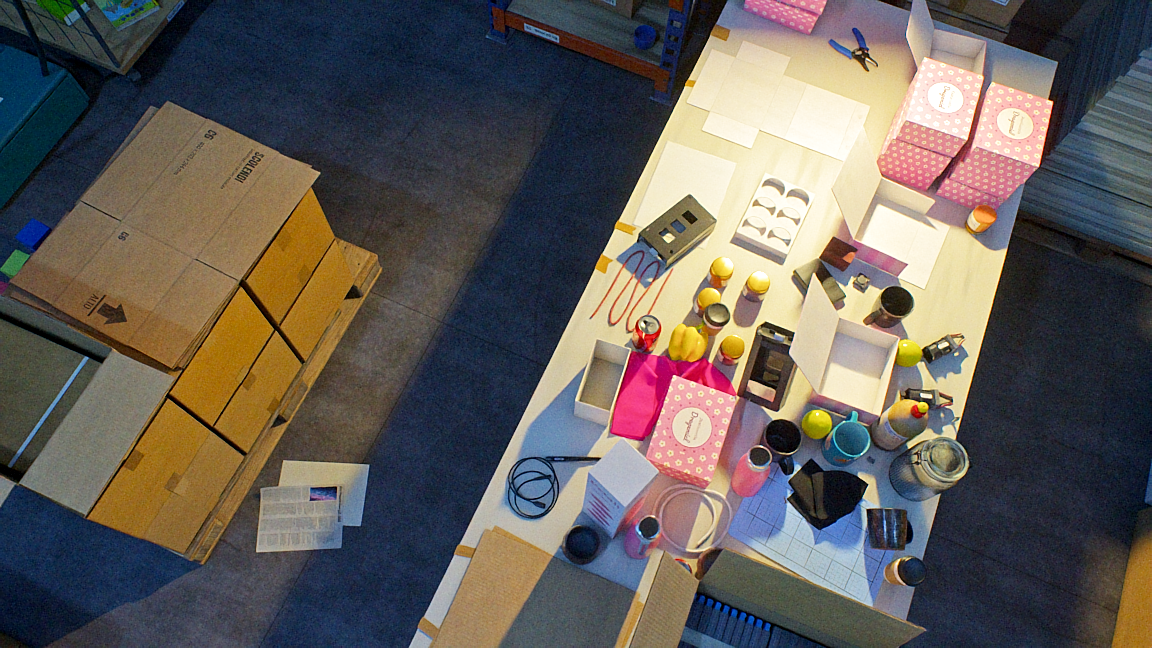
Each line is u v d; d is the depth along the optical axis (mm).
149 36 3421
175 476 2388
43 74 3232
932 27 2490
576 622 1888
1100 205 3030
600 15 3528
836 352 2168
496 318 3145
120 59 3368
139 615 2704
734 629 1837
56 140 3360
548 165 3418
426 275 3208
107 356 1917
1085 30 3097
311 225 2560
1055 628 2758
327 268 2776
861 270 2266
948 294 2244
